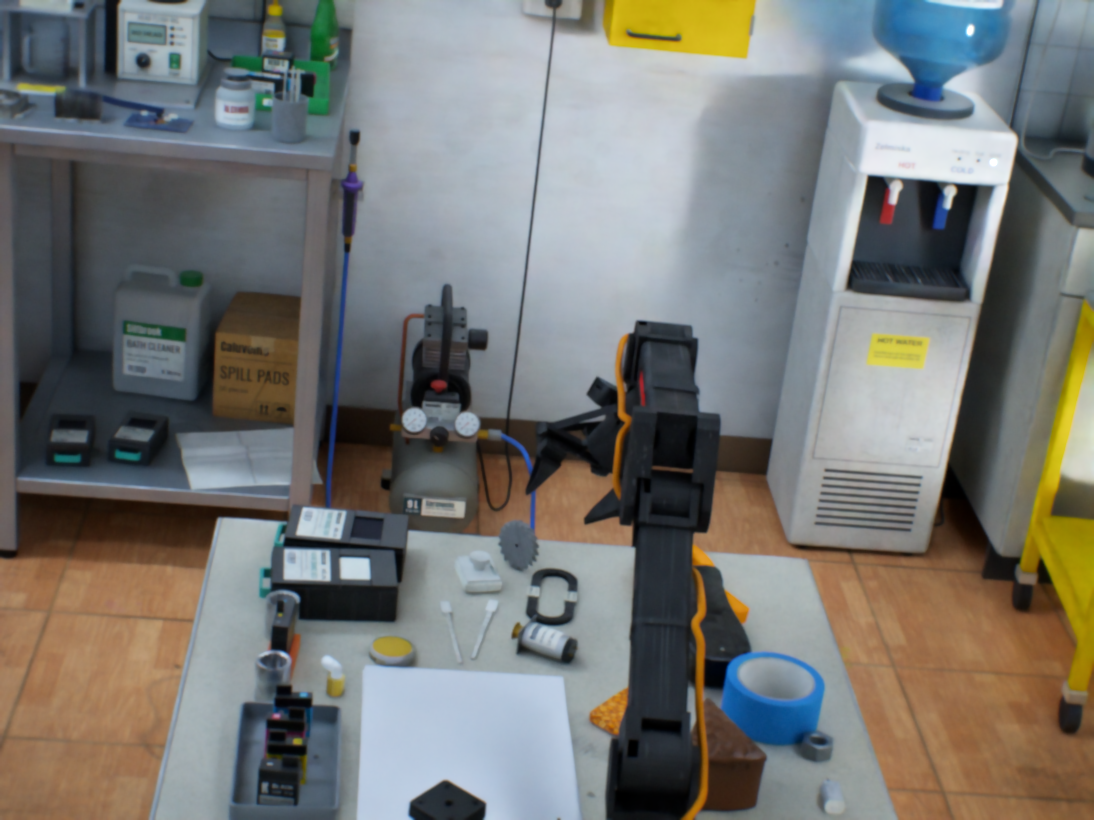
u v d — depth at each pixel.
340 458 4.205
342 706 1.934
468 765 1.859
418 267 4.115
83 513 3.857
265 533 2.240
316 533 2.159
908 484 3.982
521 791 1.830
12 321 3.453
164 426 3.769
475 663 2.034
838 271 3.777
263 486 3.664
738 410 4.301
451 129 3.989
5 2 3.456
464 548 2.260
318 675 1.981
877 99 3.783
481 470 4.227
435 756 1.867
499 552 2.260
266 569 2.112
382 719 1.914
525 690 1.990
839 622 3.790
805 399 3.960
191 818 1.745
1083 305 3.653
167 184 4.007
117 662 3.384
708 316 4.199
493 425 4.276
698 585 1.811
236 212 4.041
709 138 4.026
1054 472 3.780
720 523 4.121
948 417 3.921
